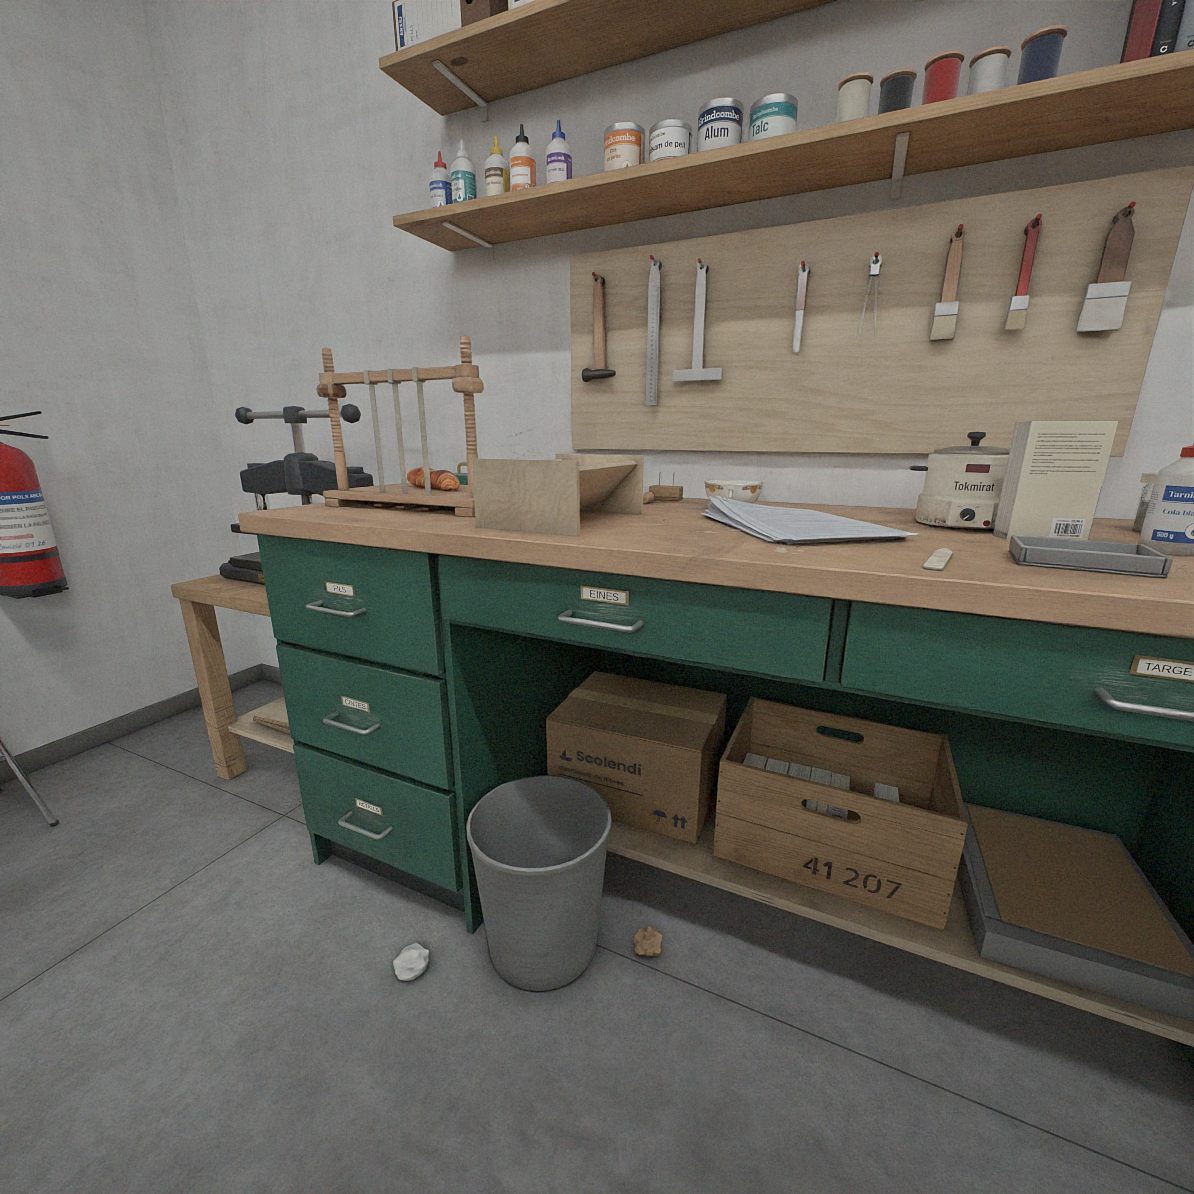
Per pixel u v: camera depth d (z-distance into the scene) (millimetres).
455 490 1268
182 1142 854
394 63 1267
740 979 1112
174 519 2090
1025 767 1262
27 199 1635
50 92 1652
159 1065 958
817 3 1087
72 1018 1034
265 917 1252
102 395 1849
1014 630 626
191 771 1795
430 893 1303
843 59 1109
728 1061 966
